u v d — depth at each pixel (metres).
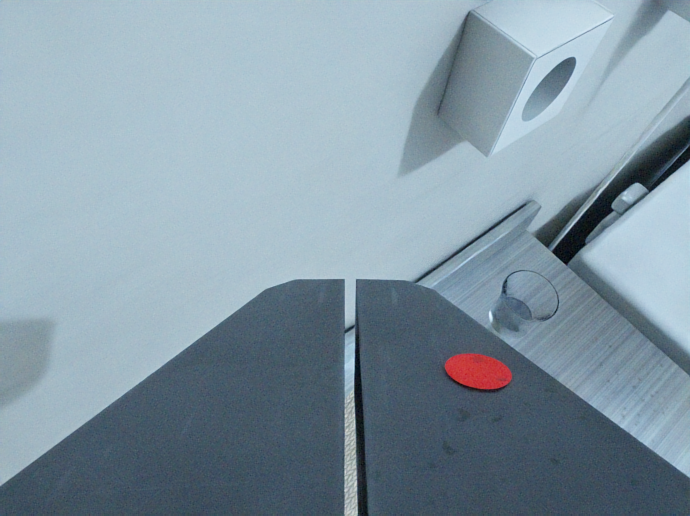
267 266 0.288
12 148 0.138
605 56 0.407
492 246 0.574
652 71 0.546
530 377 0.064
